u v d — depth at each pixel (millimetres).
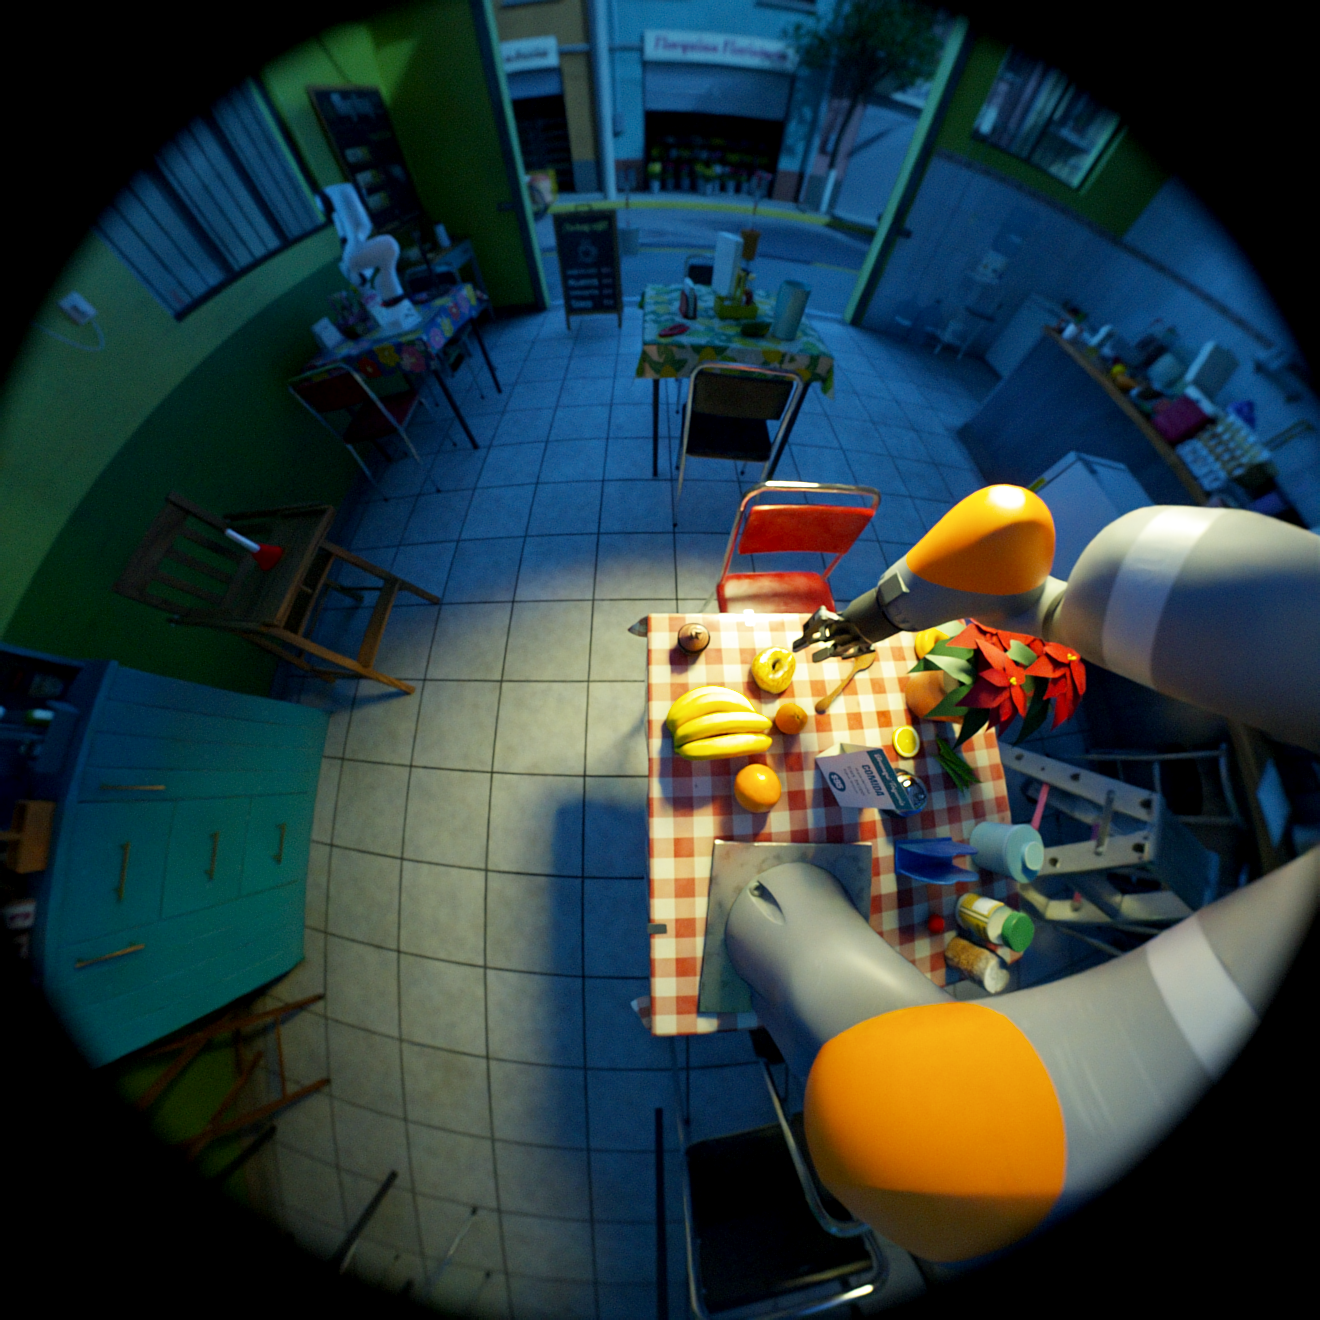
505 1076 822
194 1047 452
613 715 1326
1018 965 924
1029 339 2135
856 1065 146
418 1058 818
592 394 2071
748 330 1063
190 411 757
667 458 1833
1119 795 593
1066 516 898
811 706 603
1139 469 966
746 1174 450
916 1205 69
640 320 2538
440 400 2100
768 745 531
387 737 1267
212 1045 599
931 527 1716
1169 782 720
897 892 483
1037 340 1298
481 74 946
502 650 1414
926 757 567
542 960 998
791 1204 331
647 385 2114
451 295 1345
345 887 1038
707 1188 437
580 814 1192
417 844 1124
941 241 1830
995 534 254
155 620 747
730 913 466
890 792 425
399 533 1645
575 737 1293
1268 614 69
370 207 1194
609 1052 878
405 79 863
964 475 1913
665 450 1858
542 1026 906
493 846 1139
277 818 940
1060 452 1356
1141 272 1226
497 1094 791
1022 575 253
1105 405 1049
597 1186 658
